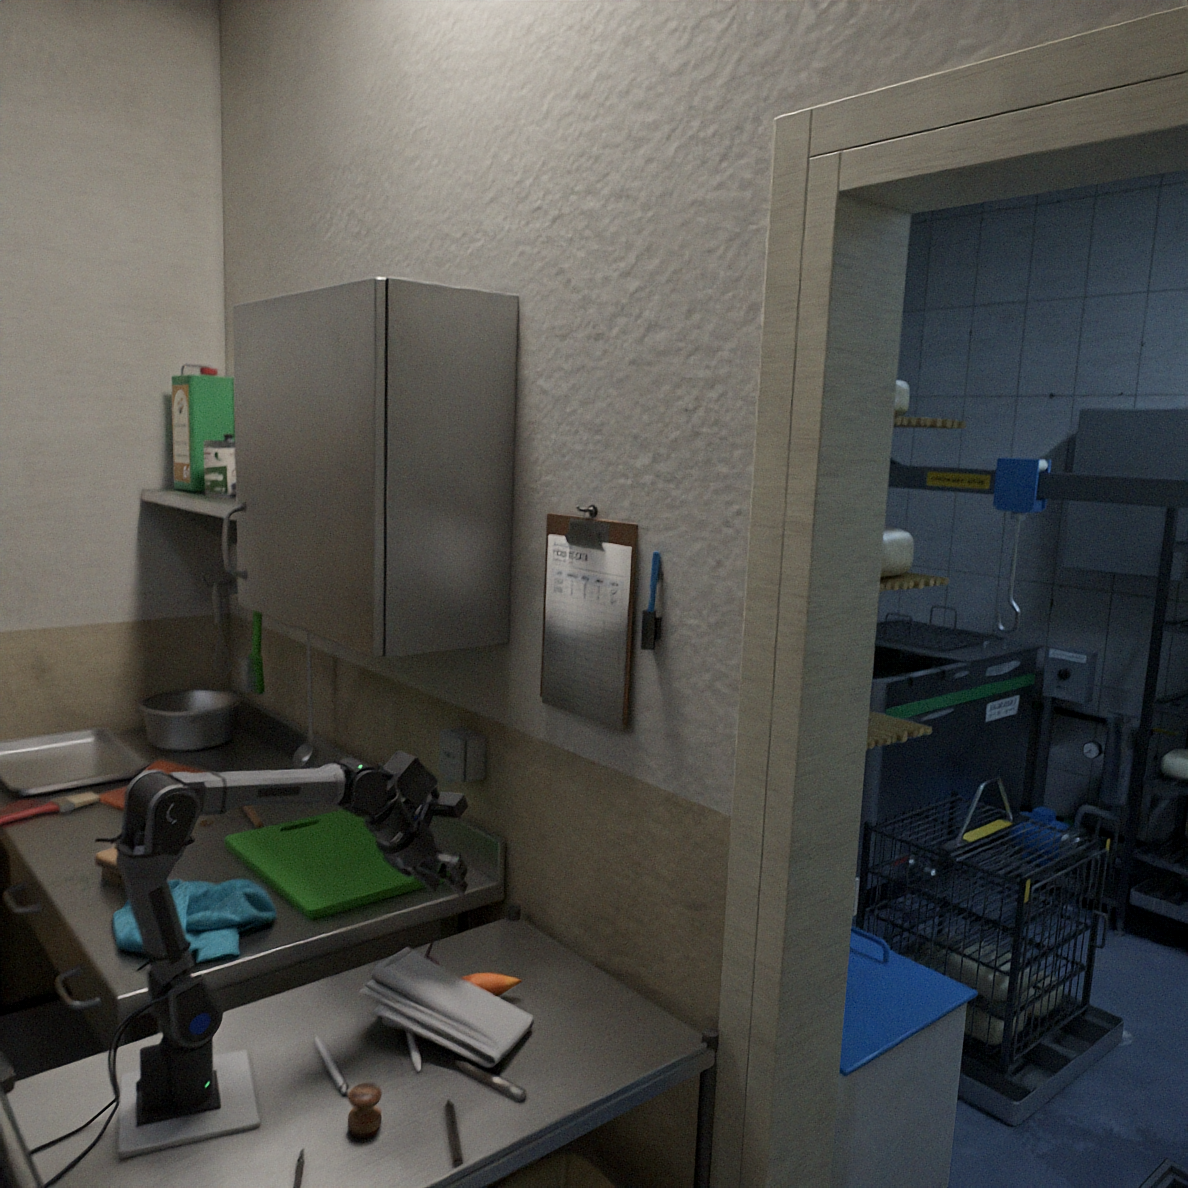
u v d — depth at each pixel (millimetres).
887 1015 1863
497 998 1533
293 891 1816
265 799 1322
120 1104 1310
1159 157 1066
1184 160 1073
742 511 1426
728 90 1391
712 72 1410
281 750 2666
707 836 1525
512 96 1757
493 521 1815
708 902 1534
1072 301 4214
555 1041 1497
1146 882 3797
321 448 1795
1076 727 4329
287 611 1957
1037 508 2829
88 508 2663
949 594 4738
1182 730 4009
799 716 1368
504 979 1593
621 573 1616
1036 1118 2698
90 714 2740
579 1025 1540
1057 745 4398
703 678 1508
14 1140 1062
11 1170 1026
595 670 1680
